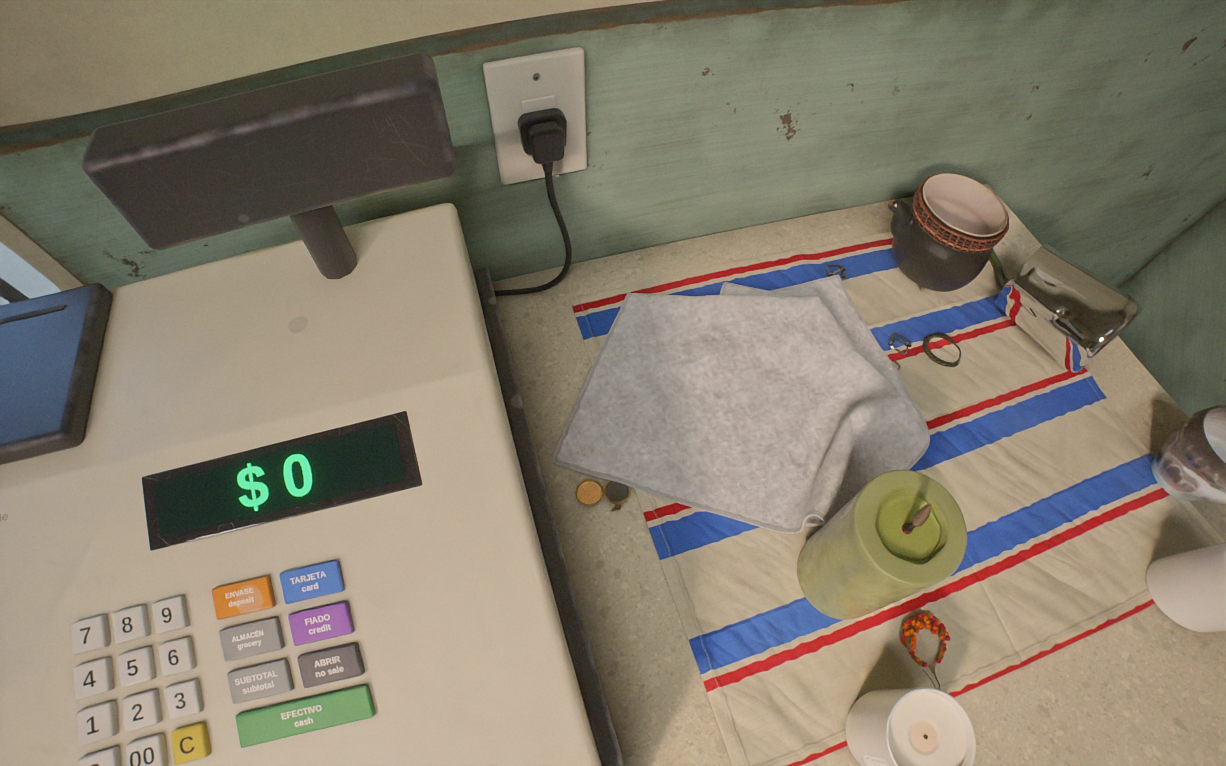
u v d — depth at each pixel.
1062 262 0.516
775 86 0.496
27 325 0.313
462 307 0.335
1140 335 1.155
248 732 0.253
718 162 0.556
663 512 0.477
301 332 0.327
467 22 0.378
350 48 0.368
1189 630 0.418
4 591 0.261
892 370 0.543
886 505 0.357
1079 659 0.408
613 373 0.544
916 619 0.420
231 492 0.284
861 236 0.642
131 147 0.237
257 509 0.283
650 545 0.464
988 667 0.407
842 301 0.588
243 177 0.264
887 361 0.548
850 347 0.539
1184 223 0.992
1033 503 0.476
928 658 0.412
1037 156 0.683
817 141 0.566
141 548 0.273
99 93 0.336
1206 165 0.830
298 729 0.256
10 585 0.262
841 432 0.478
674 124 0.504
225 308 0.336
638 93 0.467
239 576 0.275
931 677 0.405
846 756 0.380
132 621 0.260
